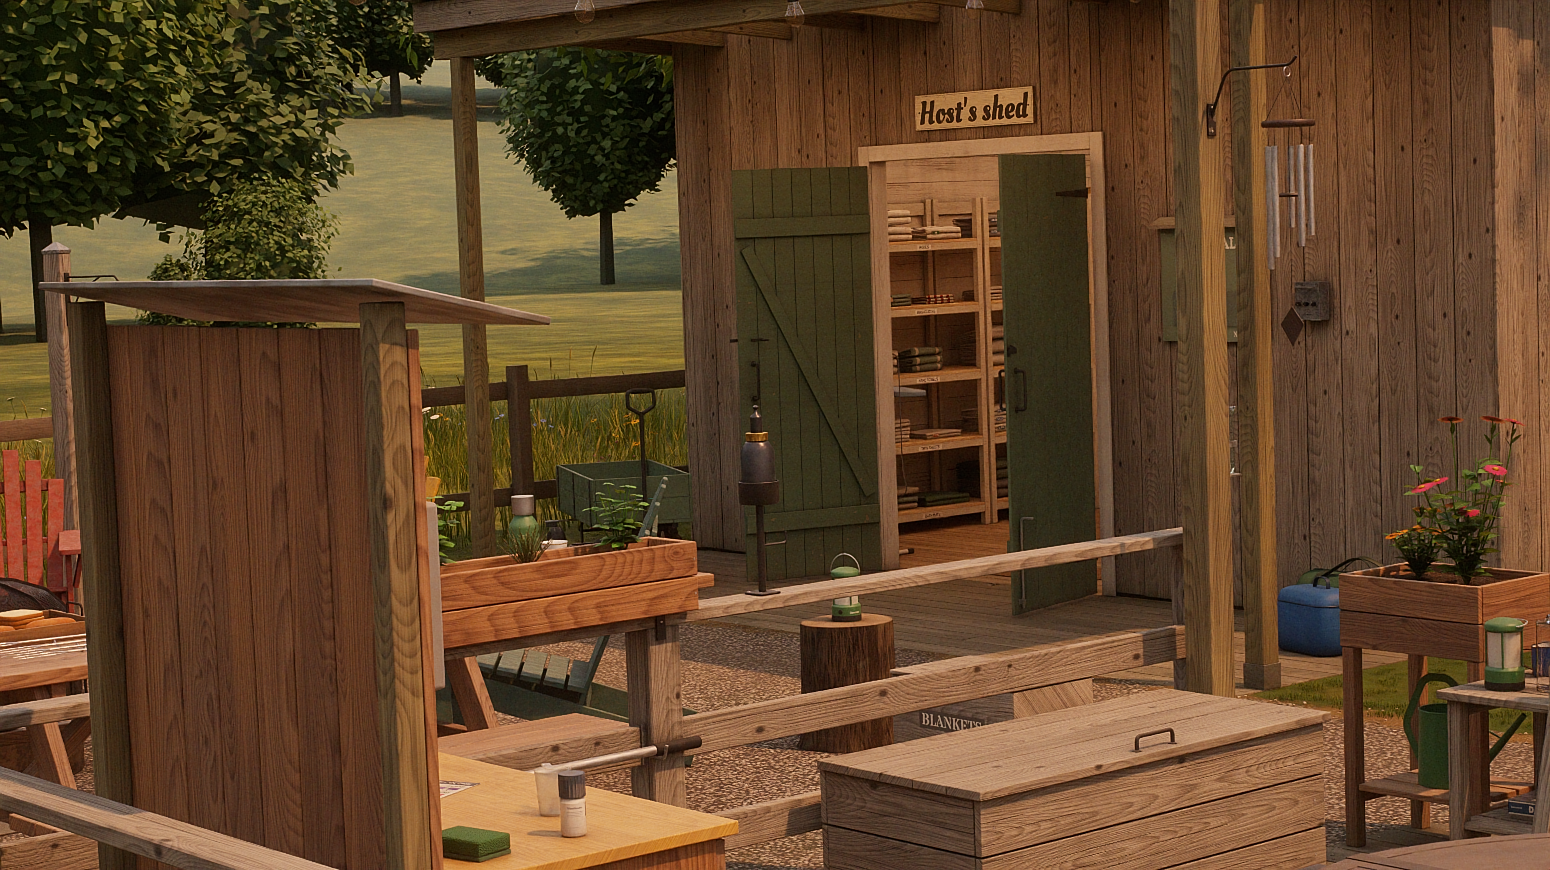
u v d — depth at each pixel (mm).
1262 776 6403
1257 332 9930
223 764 4390
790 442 13433
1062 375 12274
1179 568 7096
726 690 10446
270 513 4210
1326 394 11519
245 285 4055
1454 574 7611
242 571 4292
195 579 4414
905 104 13355
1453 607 7239
